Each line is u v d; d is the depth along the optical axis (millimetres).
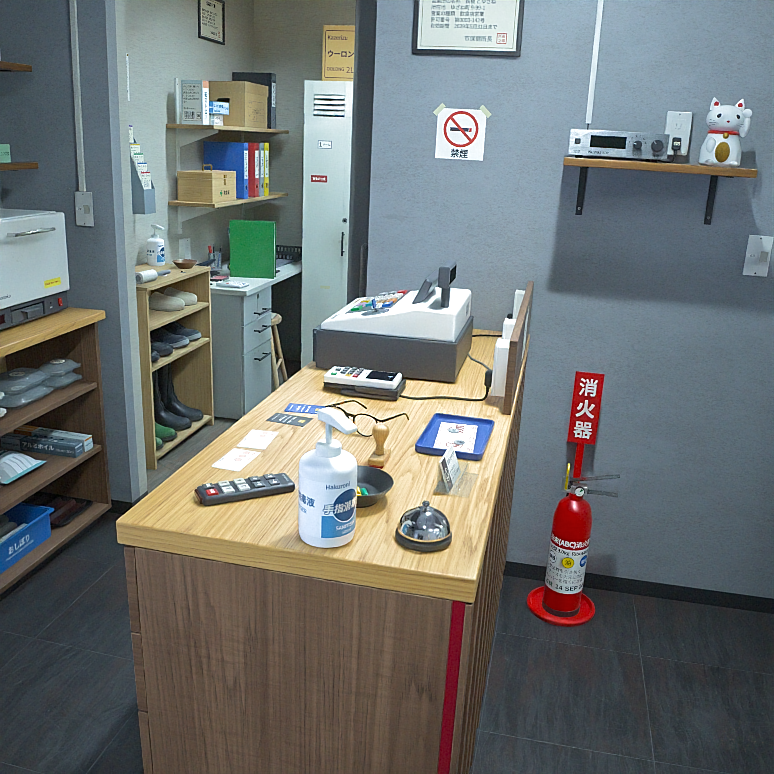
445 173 2379
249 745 1220
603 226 2319
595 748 1939
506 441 1537
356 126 2526
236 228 4121
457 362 1892
